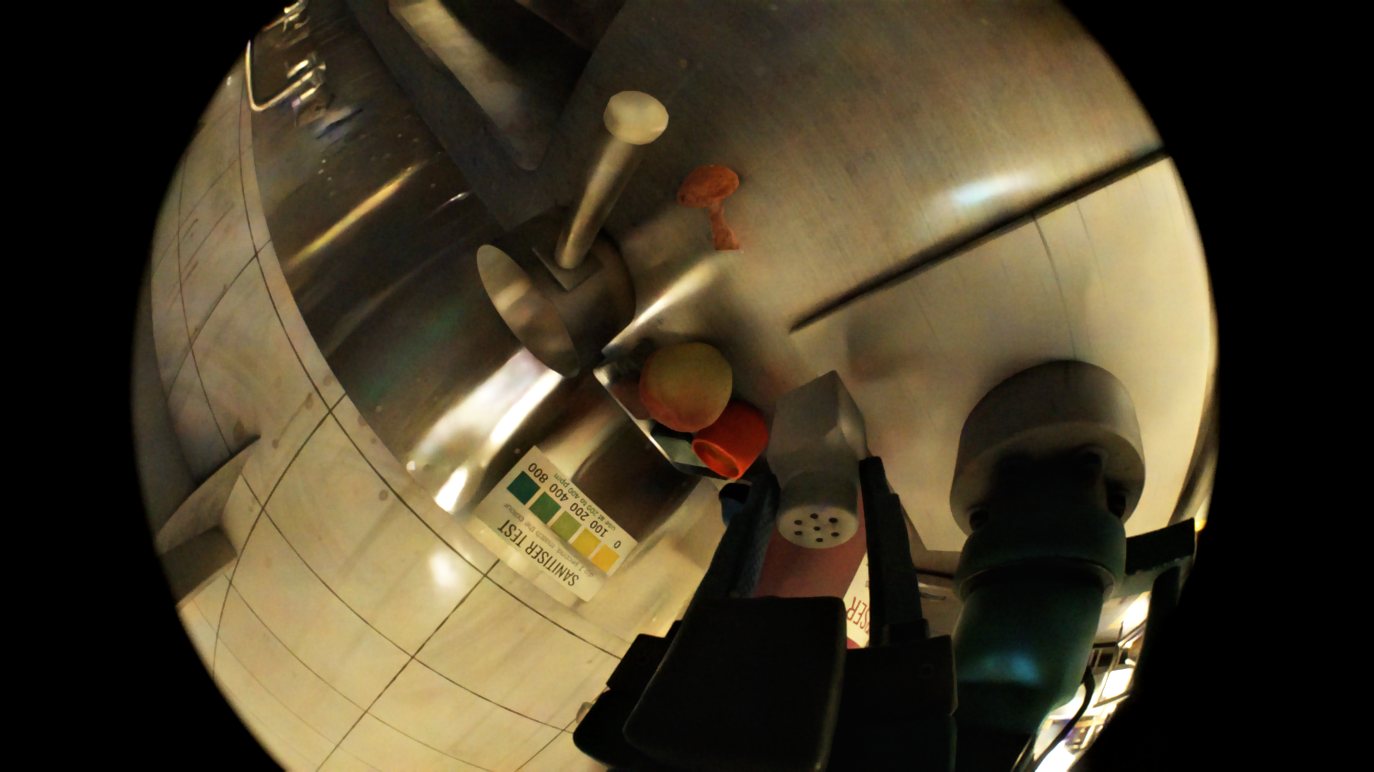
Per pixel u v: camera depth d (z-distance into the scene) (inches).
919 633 2.05
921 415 7.47
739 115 5.63
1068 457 3.18
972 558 4.13
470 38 9.09
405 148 11.96
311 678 5.50
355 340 11.11
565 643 15.98
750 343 10.67
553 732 13.94
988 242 3.88
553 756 13.27
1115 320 2.18
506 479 14.87
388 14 5.40
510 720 12.71
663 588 19.01
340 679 7.06
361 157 10.34
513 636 14.42
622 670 2.59
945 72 2.51
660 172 7.99
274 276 8.24
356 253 10.97
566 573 15.87
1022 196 3.00
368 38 7.48
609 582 17.19
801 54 3.87
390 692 8.95
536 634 15.17
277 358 8.69
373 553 11.05
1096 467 2.43
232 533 4.92
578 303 10.60
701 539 20.89
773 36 3.82
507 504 14.74
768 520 5.51
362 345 11.33
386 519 11.85
